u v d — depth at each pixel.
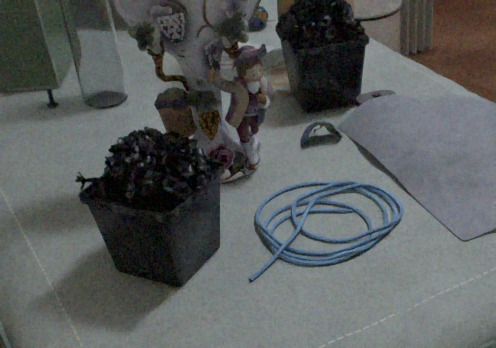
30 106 0.970
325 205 0.763
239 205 0.769
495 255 0.686
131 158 0.620
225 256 0.703
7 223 0.763
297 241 0.715
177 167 0.668
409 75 1.000
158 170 0.660
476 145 0.832
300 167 0.823
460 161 0.782
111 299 0.657
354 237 0.709
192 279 0.676
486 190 0.757
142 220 0.626
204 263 0.695
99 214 0.644
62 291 0.670
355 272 0.675
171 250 0.638
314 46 0.884
